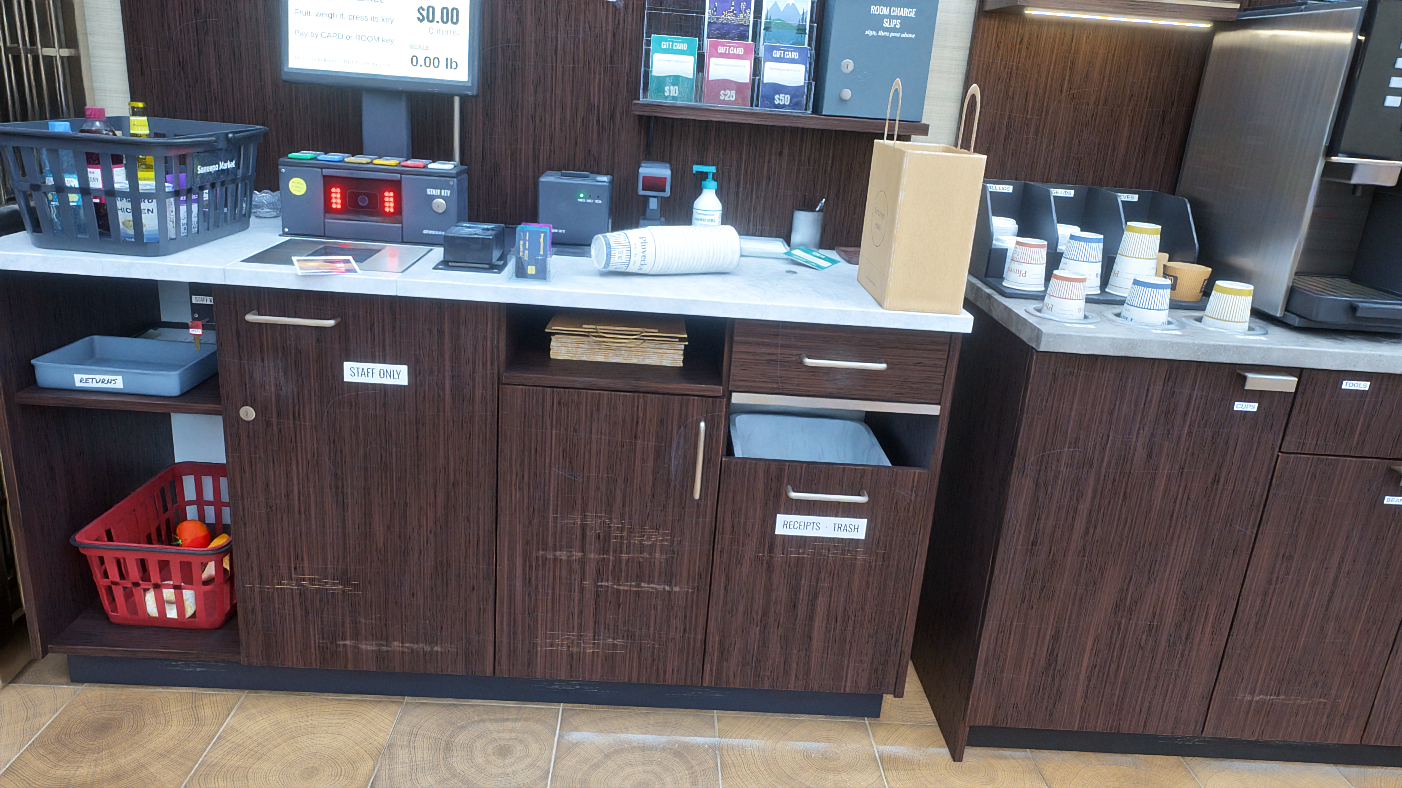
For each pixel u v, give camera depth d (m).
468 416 1.769
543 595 1.886
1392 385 1.711
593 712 2.025
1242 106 1.947
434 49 1.931
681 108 2.021
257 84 2.118
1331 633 1.865
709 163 2.195
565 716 2.006
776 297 1.738
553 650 1.925
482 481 1.809
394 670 1.929
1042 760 1.987
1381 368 1.680
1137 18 1.926
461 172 1.954
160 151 1.599
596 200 2.024
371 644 1.909
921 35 2.000
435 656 1.922
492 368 1.742
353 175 1.900
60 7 2.073
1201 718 1.917
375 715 1.966
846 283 1.906
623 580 1.881
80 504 1.993
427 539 1.843
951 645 2.012
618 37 2.108
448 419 1.770
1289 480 1.763
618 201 2.216
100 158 1.596
